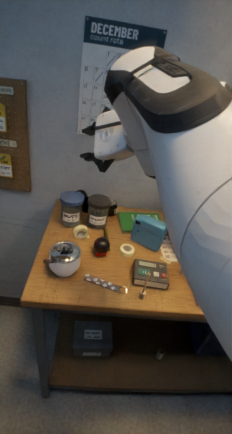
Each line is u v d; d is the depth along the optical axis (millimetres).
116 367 1268
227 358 1383
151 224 924
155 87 206
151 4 776
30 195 1183
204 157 153
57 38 827
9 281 1531
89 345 1243
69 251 790
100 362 1277
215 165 145
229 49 850
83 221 1072
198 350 1342
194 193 147
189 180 154
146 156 354
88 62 870
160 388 1210
